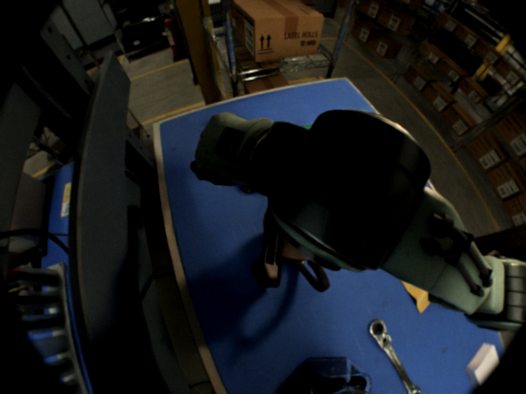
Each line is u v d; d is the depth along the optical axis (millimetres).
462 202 1480
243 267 381
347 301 357
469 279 101
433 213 84
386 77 2242
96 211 180
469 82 1314
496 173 1337
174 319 1045
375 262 71
